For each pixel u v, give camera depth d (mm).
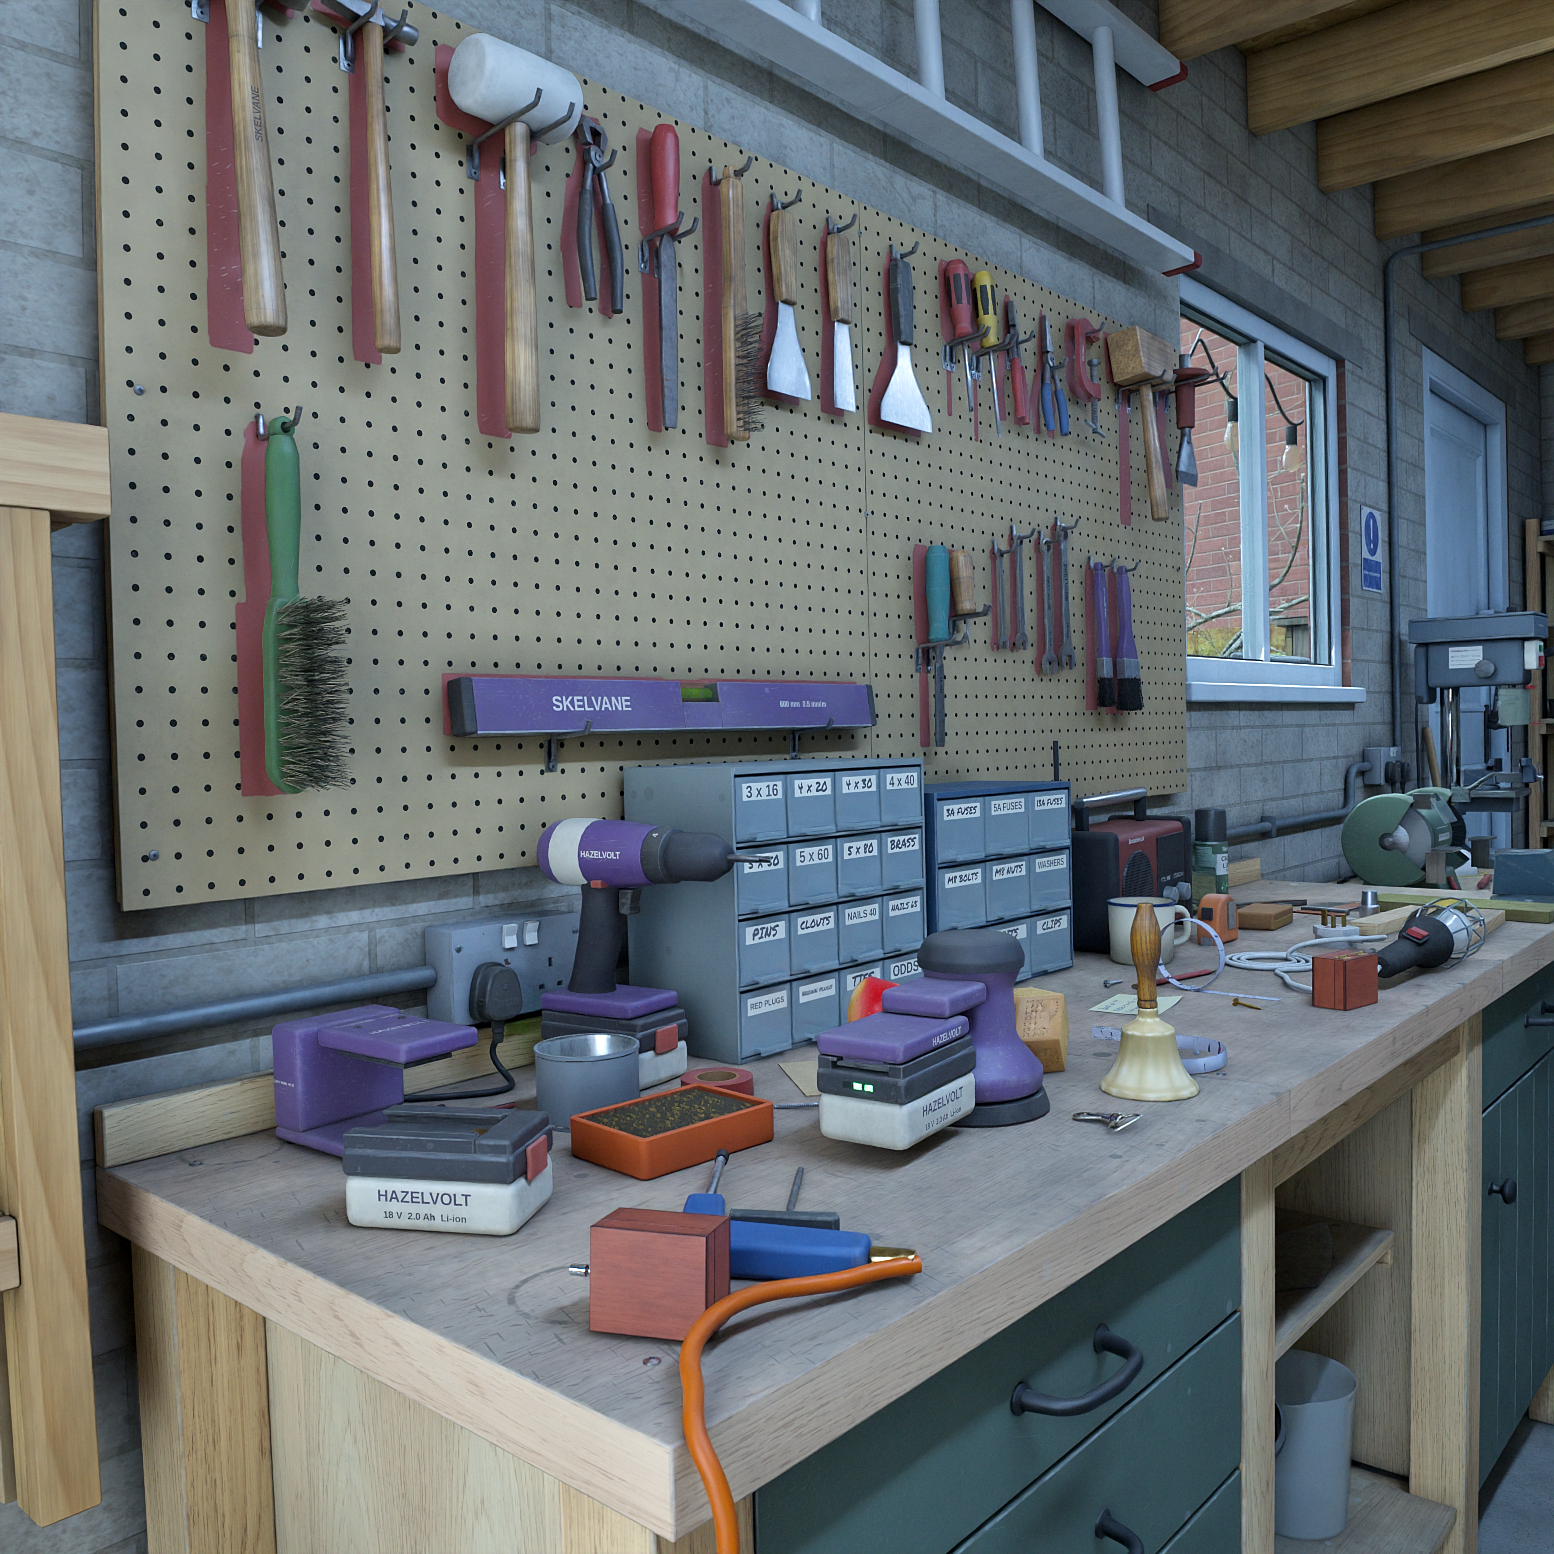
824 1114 964
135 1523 1011
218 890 1040
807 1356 662
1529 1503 2006
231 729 1048
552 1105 1058
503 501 1246
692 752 1433
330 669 1011
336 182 1114
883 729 1688
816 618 1589
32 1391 841
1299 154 2861
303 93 1091
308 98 1094
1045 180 1870
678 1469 582
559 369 1296
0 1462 871
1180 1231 1038
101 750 997
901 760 1448
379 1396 895
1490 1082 1762
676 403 1377
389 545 1155
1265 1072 1178
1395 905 2124
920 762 1474
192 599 1024
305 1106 1019
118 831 985
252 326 994
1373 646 3214
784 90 1584
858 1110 947
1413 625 3247
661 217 1358
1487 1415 1772
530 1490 787
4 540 839
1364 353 3176
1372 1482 1759
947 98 1843
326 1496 949
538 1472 781
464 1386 681
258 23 1053
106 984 999
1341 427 3083
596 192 1330
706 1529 638
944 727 1742
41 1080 850
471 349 1218
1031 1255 807
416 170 1173
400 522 1163
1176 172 2395
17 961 841
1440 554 3853
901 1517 761
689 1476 587
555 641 1293
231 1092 1050
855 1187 909
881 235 1686
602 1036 1132
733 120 1517
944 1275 757
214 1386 966
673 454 1411
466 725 1177
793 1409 640
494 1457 810
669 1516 581
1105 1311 946
